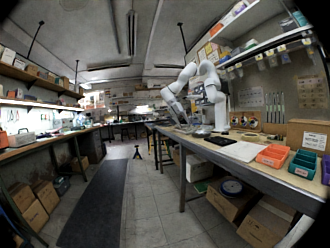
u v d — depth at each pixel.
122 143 3.932
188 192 1.110
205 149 0.411
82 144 1.997
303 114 0.222
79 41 1.491
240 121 0.663
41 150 1.003
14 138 0.327
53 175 1.148
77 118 2.254
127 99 4.753
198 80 1.377
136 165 2.017
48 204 0.587
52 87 1.204
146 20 1.374
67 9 0.595
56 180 1.007
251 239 0.199
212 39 0.687
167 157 2.313
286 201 0.080
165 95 0.751
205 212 0.752
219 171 1.106
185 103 5.309
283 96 0.360
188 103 5.346
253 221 0.248
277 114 0.430
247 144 0.353
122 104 4.603
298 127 0.153
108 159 2.370
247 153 0.276
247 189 0.514
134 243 0.497
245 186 0.552
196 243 0.448
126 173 1.706
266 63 0.422
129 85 4.684
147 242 0.512
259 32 0.353
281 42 0.174
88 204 0.889
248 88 0.654
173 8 0.943
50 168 1.122
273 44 0.229
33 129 0.880
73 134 1.218
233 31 0.510
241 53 0.466
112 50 2.211
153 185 1.338
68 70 2.323
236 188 0.530
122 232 0.599
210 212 0.735
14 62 0.304
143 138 4.596
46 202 0.573
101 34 1.523
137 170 1.807
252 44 0.381
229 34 0.562
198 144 0.488
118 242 0.487
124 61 2.922
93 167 1.912
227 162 0.286
